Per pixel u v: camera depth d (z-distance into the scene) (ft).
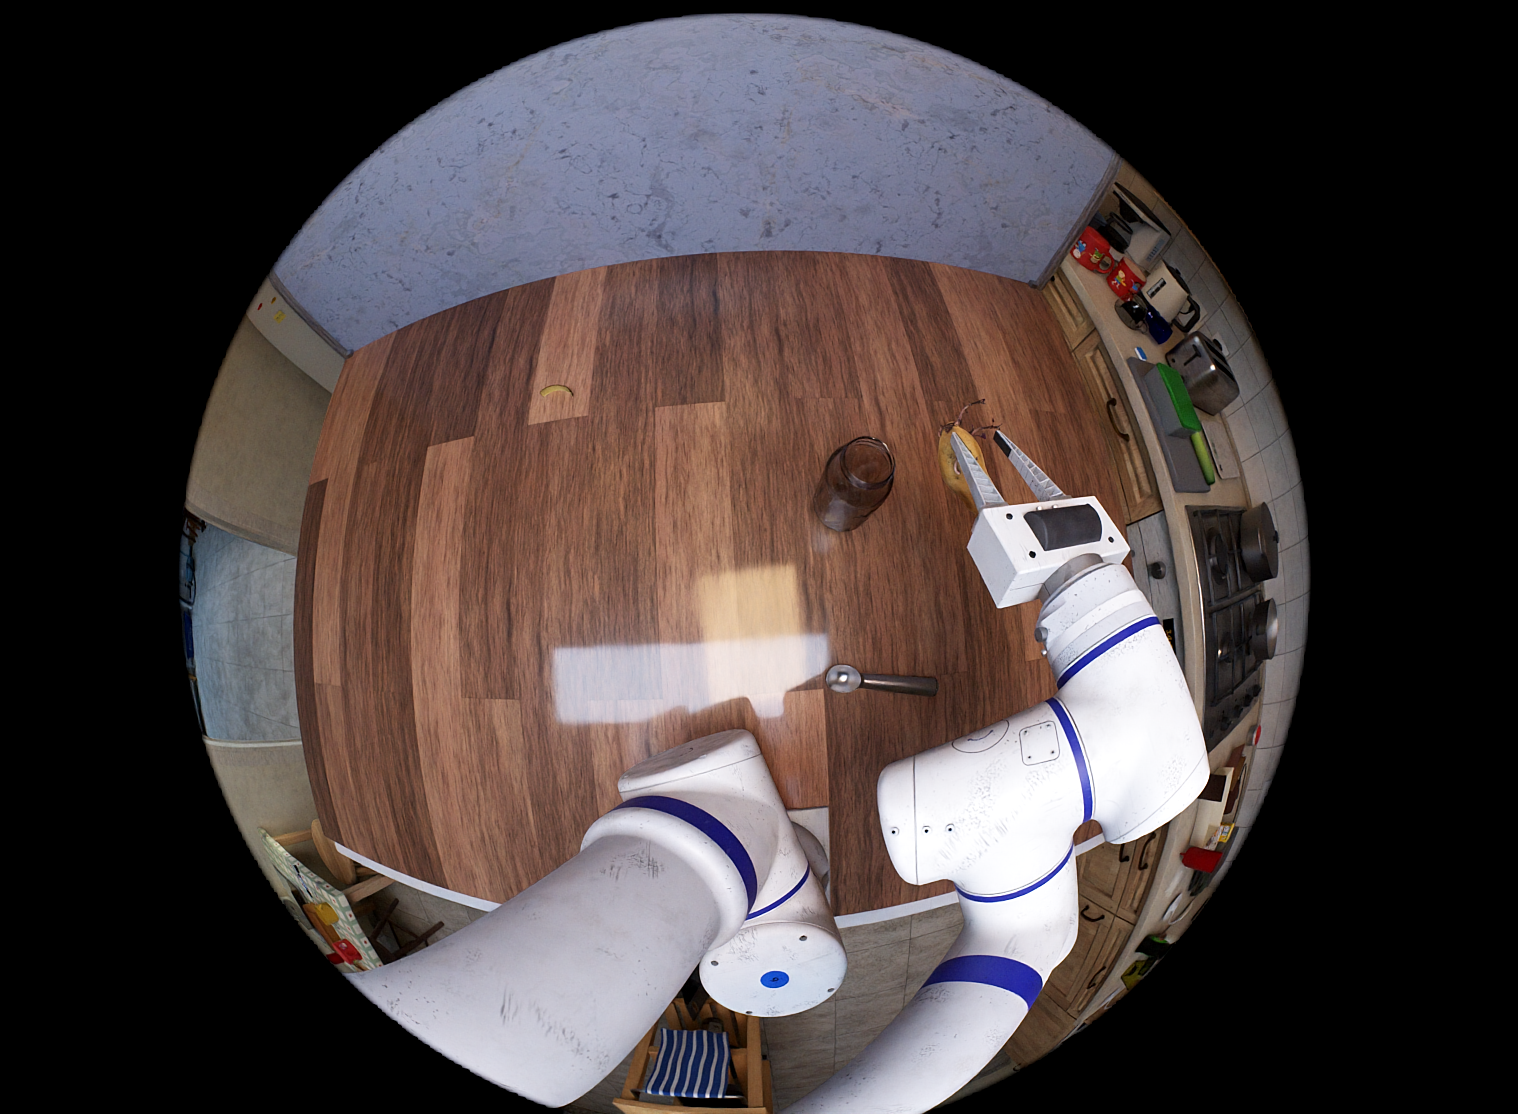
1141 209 1.548
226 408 2.149
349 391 2.564
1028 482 1.257
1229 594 1.907
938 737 2.174
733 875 0.989
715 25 0.624
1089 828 2.042
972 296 2.656
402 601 2.281
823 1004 4.085
